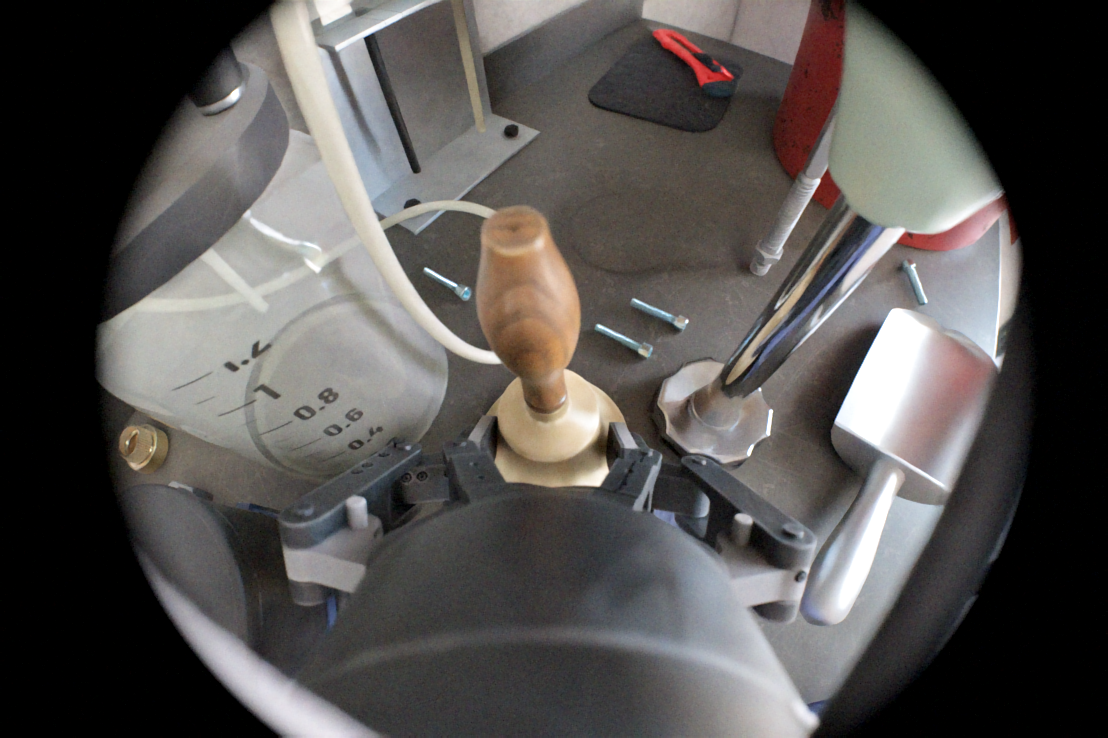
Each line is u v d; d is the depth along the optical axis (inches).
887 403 8.75
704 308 10.22
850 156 2.87
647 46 16.59
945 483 7.13
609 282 10.66
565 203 12.05
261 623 3.77
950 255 11.07
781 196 12.13
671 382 8.38
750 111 14.35
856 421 8.48
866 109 2.47
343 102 9.67
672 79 15.18
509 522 2.19
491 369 9.54
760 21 28.15
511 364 4.20
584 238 11.38
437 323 10.17
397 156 12.04
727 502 4.64
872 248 3.54
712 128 13.78
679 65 15.75
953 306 10.19
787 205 8.67
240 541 4.14
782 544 3.77
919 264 10.88
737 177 12.53
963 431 7.65
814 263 4.10
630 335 9.90
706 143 13.36
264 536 4.68
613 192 12.24
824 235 3.86
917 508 7.81
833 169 3.18
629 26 17.90
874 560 7.40
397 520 5.11
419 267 11.02
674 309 10.23
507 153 13.04
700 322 10.03
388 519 4.87
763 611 3.93
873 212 3.01
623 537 2.14
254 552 4.23
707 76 14.86
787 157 12.37
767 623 7.01
